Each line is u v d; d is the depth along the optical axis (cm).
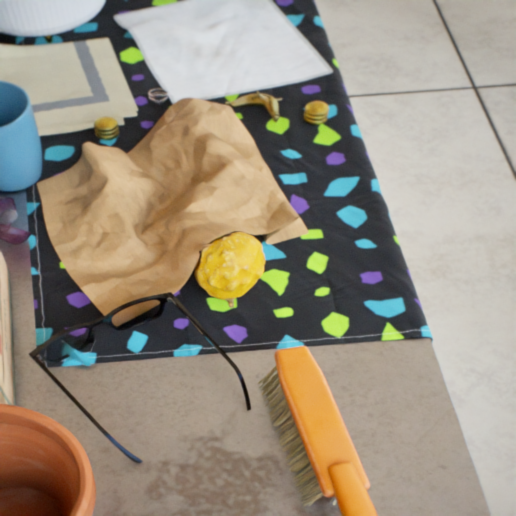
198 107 89.2
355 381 77.9
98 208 84.6
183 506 71.7
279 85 97.9
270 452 74.2
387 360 79.0
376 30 233.2
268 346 79.7
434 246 194.3
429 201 201.3
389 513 71.3
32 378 78.1
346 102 96.3
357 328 80.7
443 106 217.8
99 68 99.0
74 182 88.7
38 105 95.9
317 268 84.4
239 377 74.8
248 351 79.6
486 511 71.4
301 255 85.3
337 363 78.9
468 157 208.6
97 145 93.2
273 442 74.7
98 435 75.1
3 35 102.9
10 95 83.7
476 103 218.4
